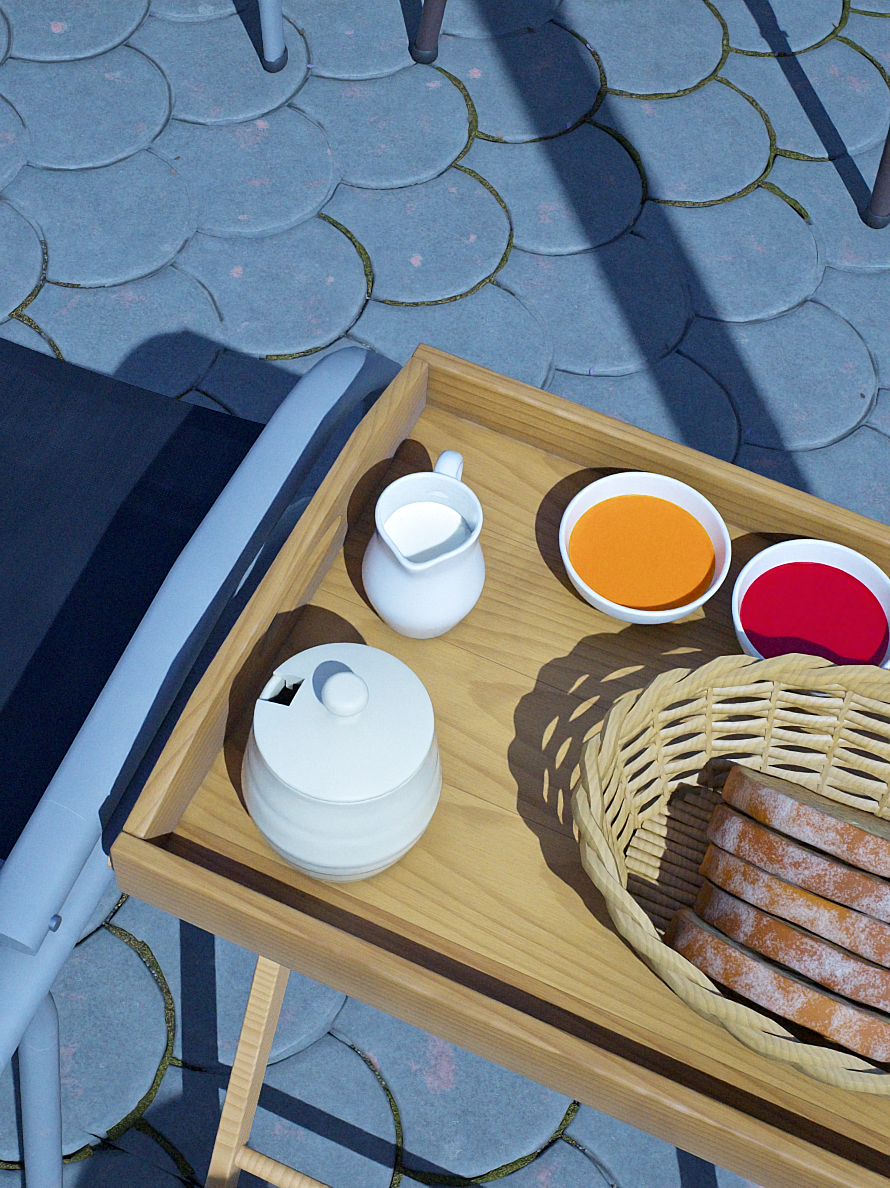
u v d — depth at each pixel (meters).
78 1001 1.561
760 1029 0.762
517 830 0.884
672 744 0.913
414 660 0.929
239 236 2.024
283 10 2.217
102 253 1.998
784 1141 0.778
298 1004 1.572
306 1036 1.559
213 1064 1.541
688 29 2.243
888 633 0.933
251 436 1.269
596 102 2.166
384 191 2.071
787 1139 0.779
